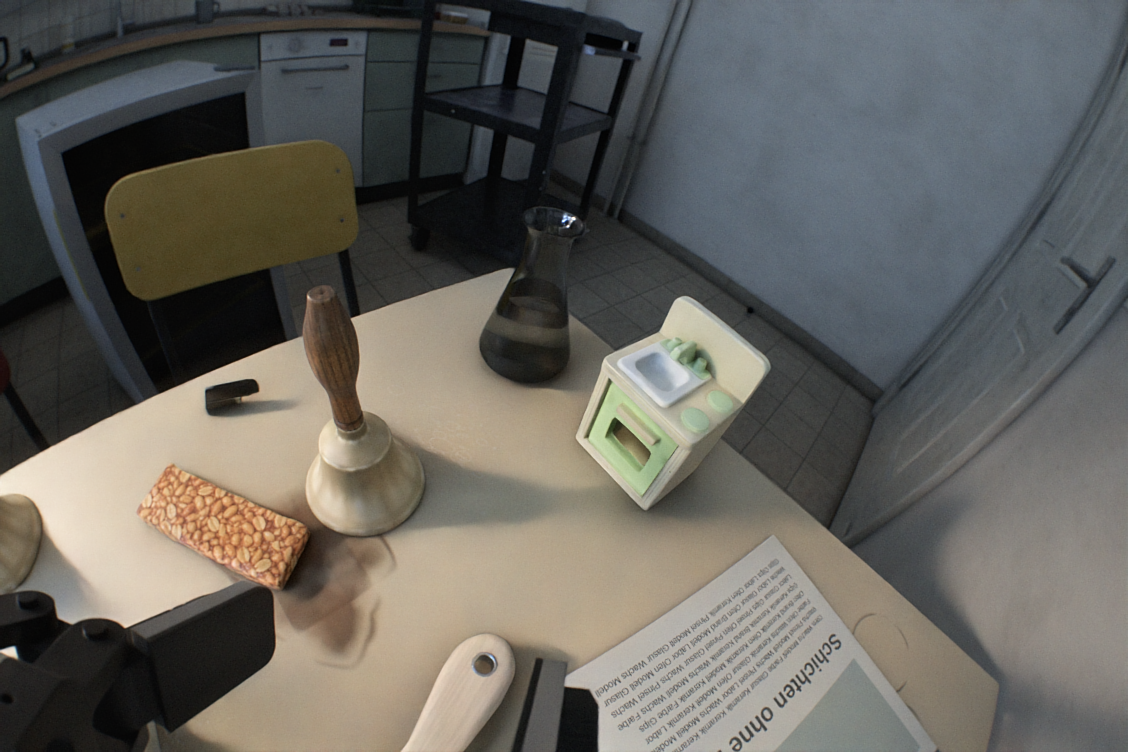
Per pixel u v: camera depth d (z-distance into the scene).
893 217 1.555
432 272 1.712
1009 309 0.982
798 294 1.999
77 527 0.174
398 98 1.677
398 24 1.411
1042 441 0.505
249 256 0.547
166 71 0.613
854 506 1.226
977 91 1.107
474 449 0.320
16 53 0.508
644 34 1.920
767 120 1.744
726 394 0.289
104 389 0.907
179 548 0.200
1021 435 0.581
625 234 2.433
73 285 0.602
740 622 0.268
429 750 0.161
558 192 2.645
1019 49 0.911
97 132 0.414
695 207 2.188
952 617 0.450
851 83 1.429
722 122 1.889
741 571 0.297
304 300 1.408
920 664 0.267
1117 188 0.555
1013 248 1.186
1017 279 1.037
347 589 0.224
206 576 0.197
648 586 0.278
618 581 0.276
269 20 1.069
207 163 0.433
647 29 1.896
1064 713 0.183
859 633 0.281
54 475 0.184
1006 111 1.062
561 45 1.072
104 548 0.176
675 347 0.303
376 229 1.844
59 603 0.138
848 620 0.288
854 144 1.539
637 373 0.279
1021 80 0.964
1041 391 0.582
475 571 0.256
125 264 0.413
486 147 2.163
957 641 0.404
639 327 1.805
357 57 1.412
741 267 2.153
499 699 0.190
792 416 1.661
